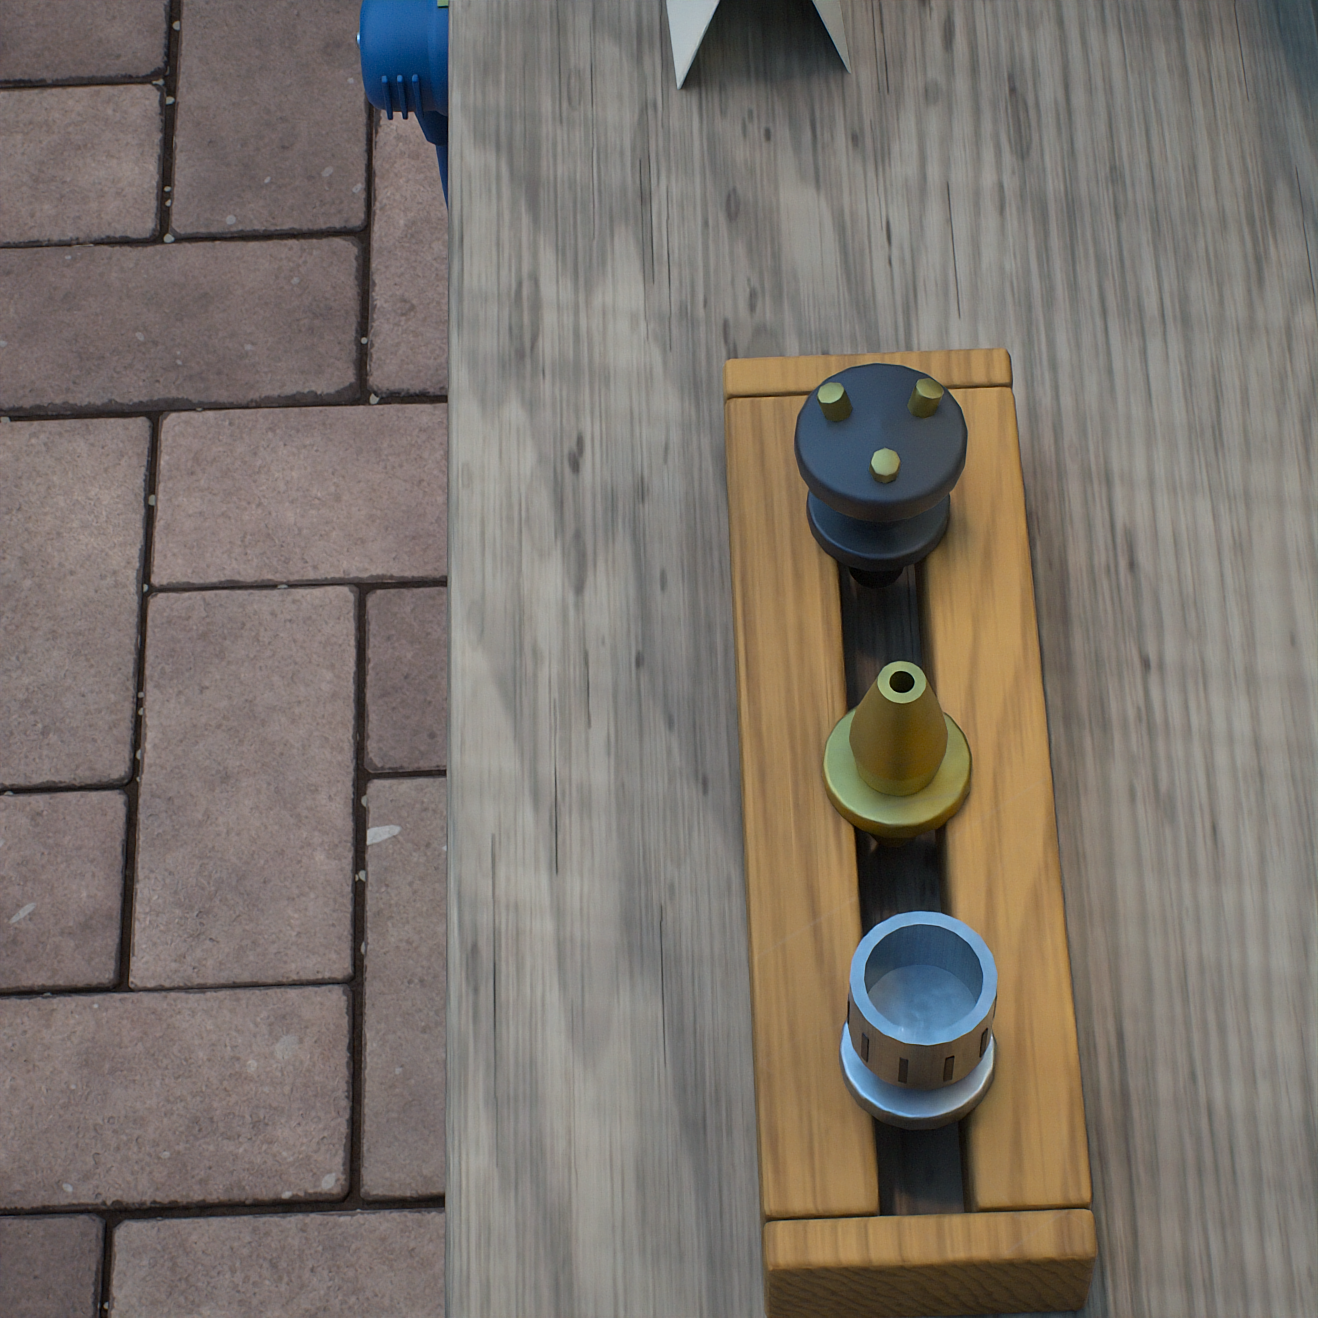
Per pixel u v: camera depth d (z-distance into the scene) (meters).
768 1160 0.626
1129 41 0.793
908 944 0.617
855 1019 0.608
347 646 1.627
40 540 1.662
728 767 0.701
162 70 1.809
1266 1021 0.669
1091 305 0.756
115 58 1.812
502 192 0.777
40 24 1.825
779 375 0.713
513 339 0.756
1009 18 0.798
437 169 1.768
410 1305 1.462
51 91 1.802
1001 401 0.708
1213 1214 0.649
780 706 0.673
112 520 1.666
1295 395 0.742
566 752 0.704
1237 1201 0.650
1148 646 0.712
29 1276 1.473
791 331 0.755
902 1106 0.625
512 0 0.805
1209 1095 0.661
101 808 1.587
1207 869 0.686
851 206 0.772
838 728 0.665
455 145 0.785
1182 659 0.710
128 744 1.604
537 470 0.739
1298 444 0.736
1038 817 0.659
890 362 0.713
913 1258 0.616
